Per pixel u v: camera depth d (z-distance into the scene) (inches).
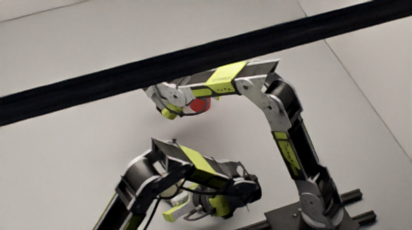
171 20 97.79
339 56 94.28
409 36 79.67
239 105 89.54
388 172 84.41
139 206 64.05
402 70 82.49
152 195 63.72
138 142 85.70
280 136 70.29
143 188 62.73
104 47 94.46
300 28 51.67
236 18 98.46
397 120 85.95
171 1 99.97
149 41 95.37
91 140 85.62
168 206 80.69
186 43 95.39
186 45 95.17
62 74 91.49
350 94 91.23
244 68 70.38
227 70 71.44
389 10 53.27
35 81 90.66
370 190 82.85
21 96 47.14
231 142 86.18
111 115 87.92
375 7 53.66
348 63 92.72
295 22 52.00
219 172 68.69
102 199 80.91
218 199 71.63
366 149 86.26
